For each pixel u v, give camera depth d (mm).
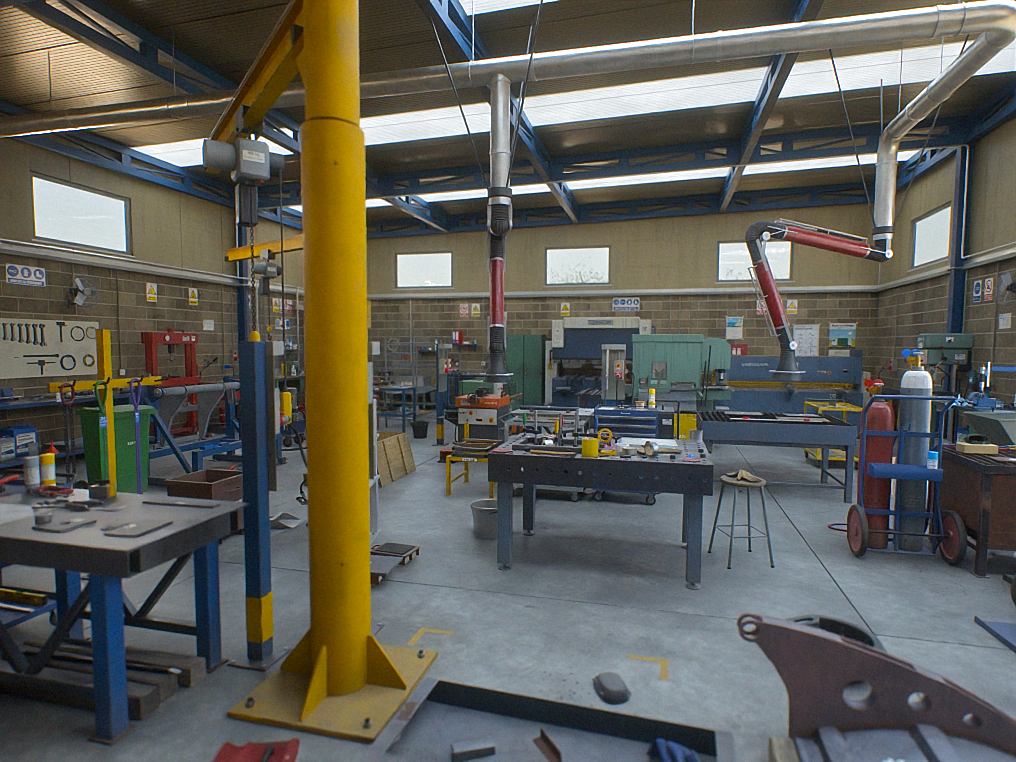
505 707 2541
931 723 2242
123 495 3057
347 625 2654
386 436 7599
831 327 12489
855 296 12340
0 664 2578
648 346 9114
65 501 2912
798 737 2360
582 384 12755
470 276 14393
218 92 5741
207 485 4598
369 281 15059
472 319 14424
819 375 10576
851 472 6040
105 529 2481
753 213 12741
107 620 2354
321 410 2571
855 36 4395
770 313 6664
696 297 13115
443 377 9416
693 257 13102
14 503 2895
